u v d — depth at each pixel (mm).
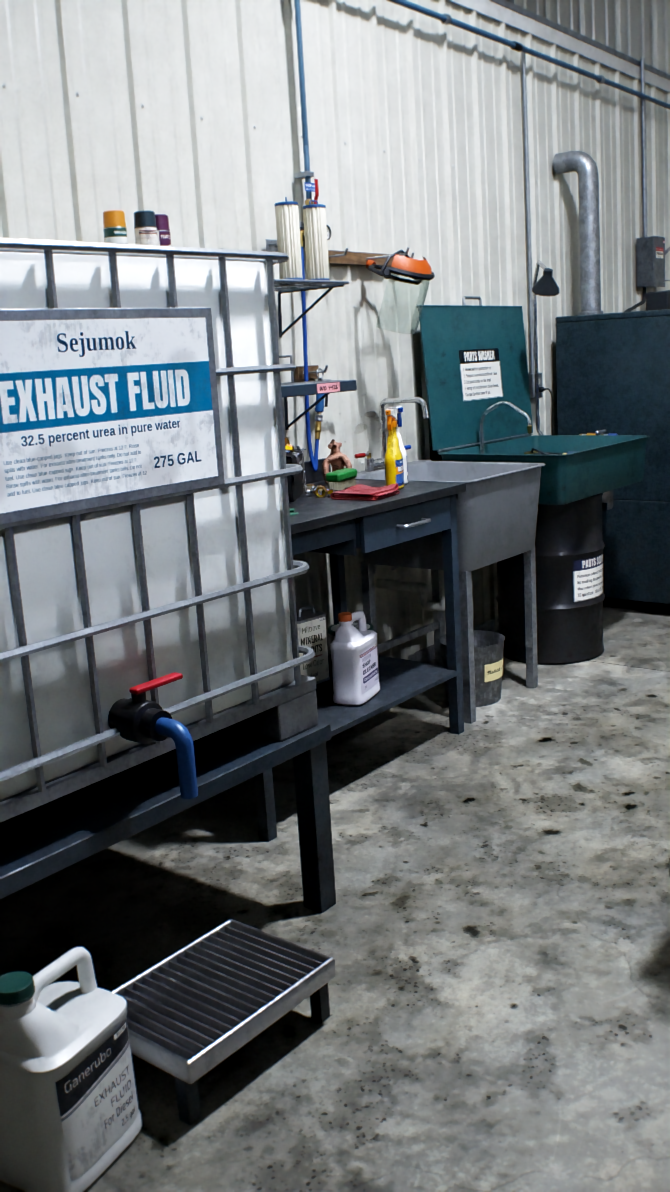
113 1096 1826
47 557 1951
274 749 2449
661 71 6229
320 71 3903
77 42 3066
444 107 4538
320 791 2608
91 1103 1772
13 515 1839
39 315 1843
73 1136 1736
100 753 2062
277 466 2426
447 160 4584
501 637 4217
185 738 2008
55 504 1906
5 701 1906
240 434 2319
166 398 2088
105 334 1958
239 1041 1976
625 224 6045
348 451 4236
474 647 4065
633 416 5189
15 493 1837
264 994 2082
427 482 3763
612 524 5373
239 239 3655
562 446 5055
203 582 2270
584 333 5257
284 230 3438
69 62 3030
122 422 2008
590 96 5590
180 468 2134
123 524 2085
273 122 3739
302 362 3974
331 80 3960
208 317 2158
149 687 2082
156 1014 2033
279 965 2183
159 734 2048
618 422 5243
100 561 2049
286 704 2495
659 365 5056
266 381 2368
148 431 2060
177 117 3387
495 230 4957
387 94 4227
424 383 4591
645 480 5218
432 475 4465
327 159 3977
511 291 5085
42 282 1889
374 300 4276
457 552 3735
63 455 1909
